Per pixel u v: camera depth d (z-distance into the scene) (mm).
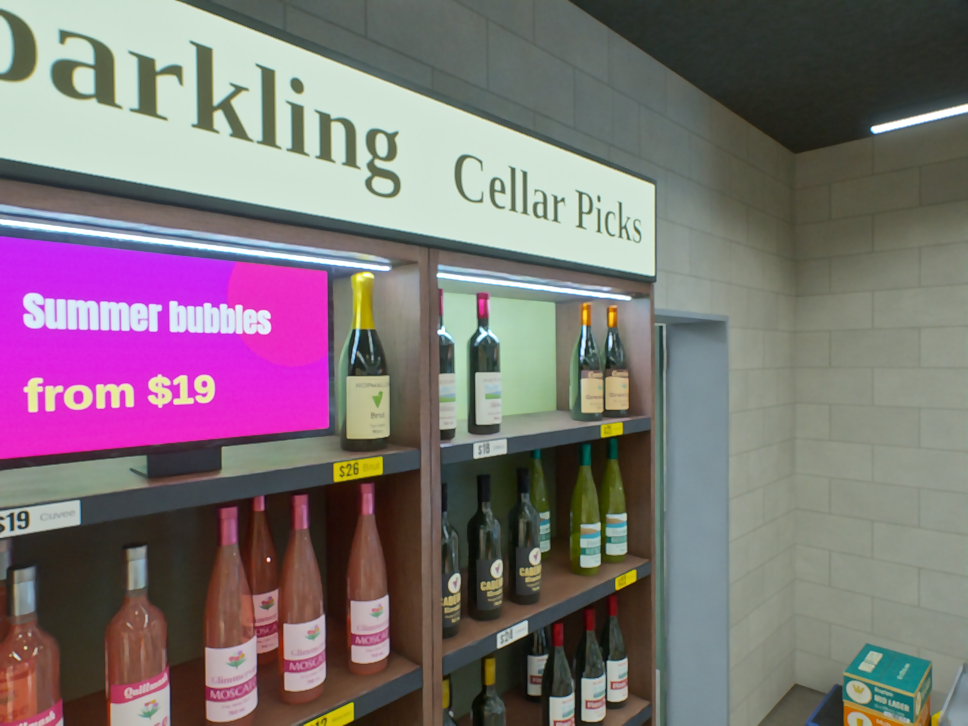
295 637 962
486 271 1192
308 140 910
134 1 745
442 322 1204
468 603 1292
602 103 2071
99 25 718
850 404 3238
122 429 773
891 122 2351
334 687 1016
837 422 3283
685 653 2942
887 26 2101
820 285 3331
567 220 1360
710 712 2858
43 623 959
